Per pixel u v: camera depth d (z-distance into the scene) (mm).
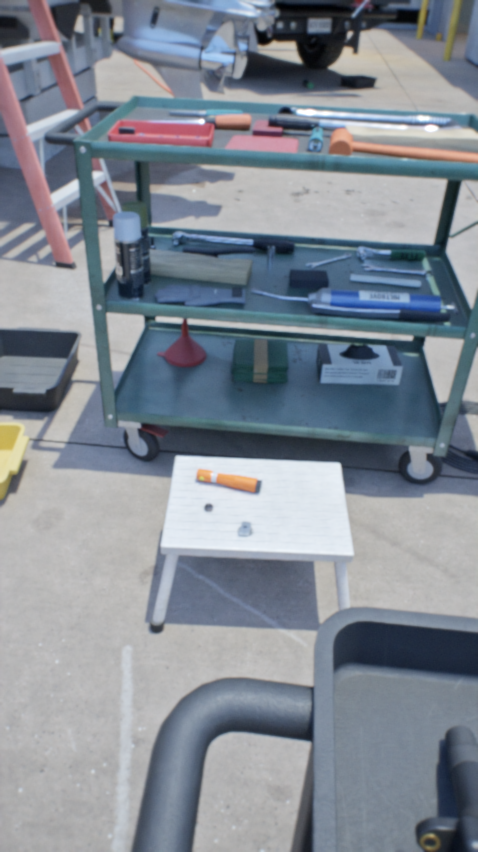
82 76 5107
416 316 1541
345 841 369
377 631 436
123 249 1543
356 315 1547
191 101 1768
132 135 1371
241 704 385
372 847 367
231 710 384
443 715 432
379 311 1540
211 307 1608
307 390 1914
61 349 2326
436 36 12412
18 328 2302
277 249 1912
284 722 383
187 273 1735
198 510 1379
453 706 438
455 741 397
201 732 372
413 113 1731
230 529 1337
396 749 413
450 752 391
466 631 427
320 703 381
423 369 2032
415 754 411
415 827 342
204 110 1778
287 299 1595
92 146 1347
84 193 1402
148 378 1939
